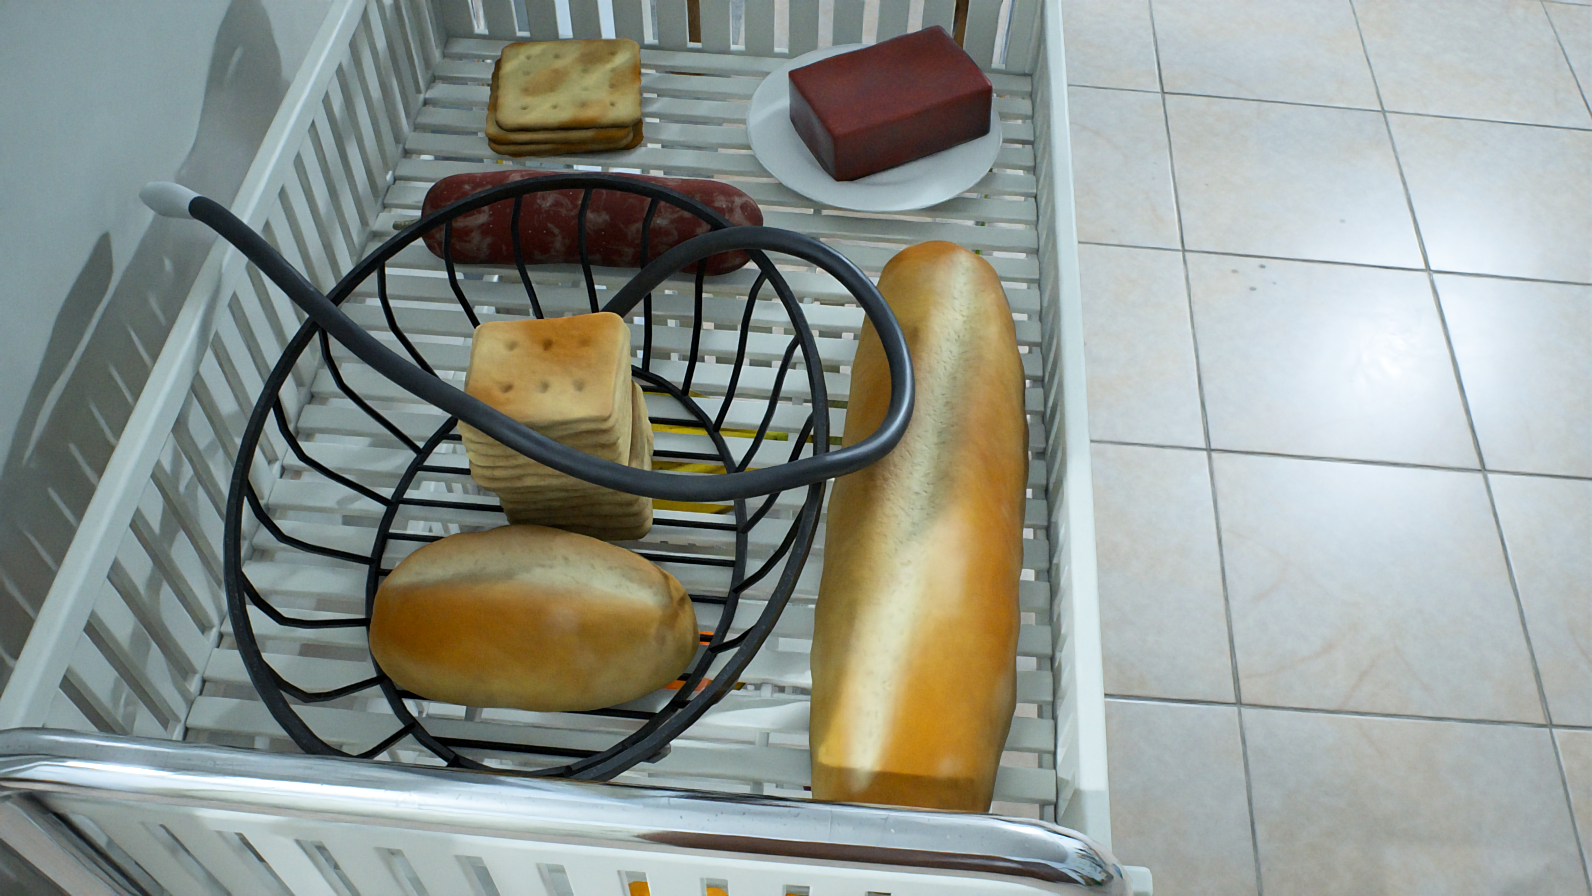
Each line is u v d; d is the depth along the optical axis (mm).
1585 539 1417
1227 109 1829
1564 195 1748
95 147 434
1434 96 1863
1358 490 1449
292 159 460
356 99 519
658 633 403
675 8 604
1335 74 1885
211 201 419
